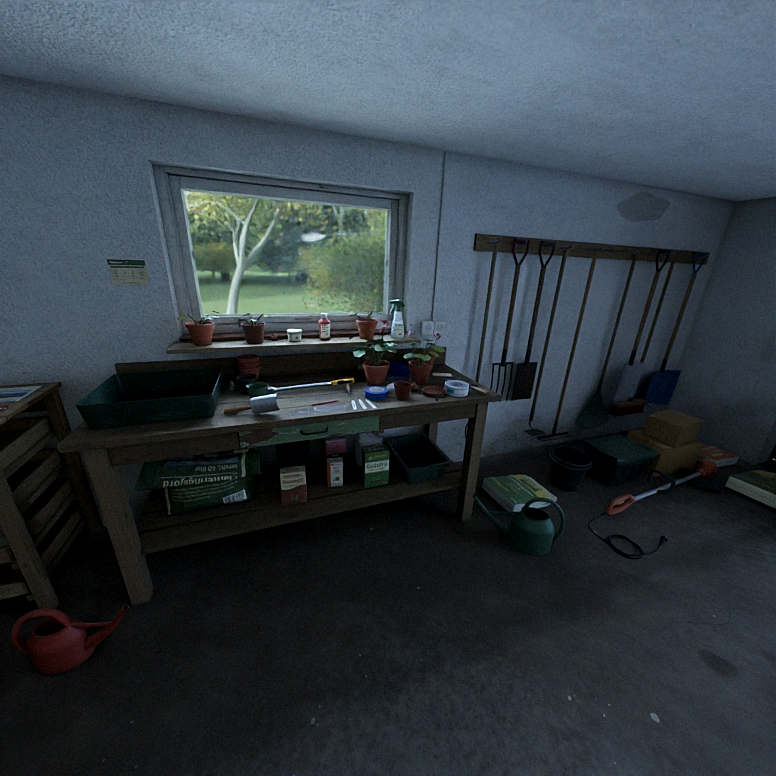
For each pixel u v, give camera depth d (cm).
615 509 219.8
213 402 142.4
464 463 201.2
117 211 151.2
